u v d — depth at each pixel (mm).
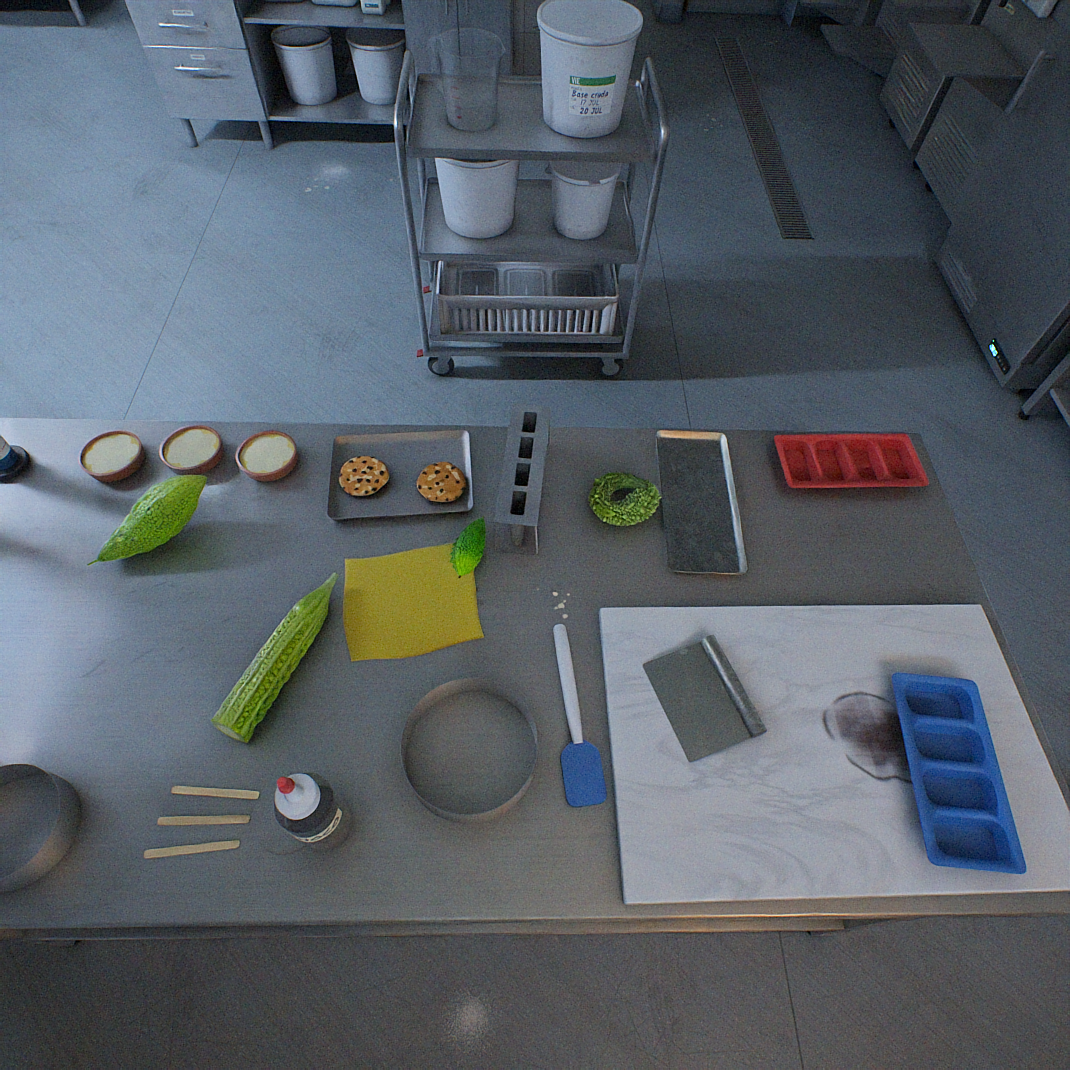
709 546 1149
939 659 1031
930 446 2508
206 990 1530
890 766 940
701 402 2586
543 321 2398
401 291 2871
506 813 907
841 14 4114
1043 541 2294
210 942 1580
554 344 2729
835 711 980
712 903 858
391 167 3383
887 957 1616
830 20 4559
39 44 3943
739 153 3584
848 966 1603
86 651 1007
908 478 1245
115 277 2849
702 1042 1514
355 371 2604
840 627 1054
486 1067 1475
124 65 3846
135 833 876
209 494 1169
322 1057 1474
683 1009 1545
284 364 2610
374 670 1008
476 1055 1486
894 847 883
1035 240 2440
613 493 1203
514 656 1029
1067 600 2172
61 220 3046
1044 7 2502
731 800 907
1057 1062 1519
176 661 1004
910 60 3426
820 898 859
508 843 887
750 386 2643
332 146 3468
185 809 894
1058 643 2087
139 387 2517
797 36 4402
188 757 930
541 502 1187
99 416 2433
